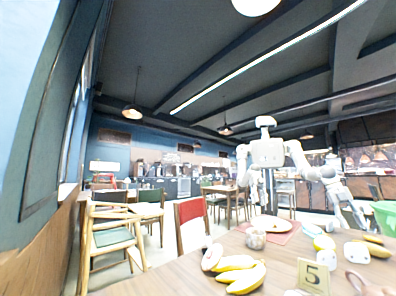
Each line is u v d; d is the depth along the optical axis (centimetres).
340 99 258.8
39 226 40.4
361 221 40.1
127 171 443.8
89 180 343.7
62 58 42.0
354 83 239.1
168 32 168.3
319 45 169.2
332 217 241.3
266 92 289.4
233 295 27.5
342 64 167.6
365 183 346.1
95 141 387.0
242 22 151.7
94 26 82.7
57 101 48.0
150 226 203.6
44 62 29.9
